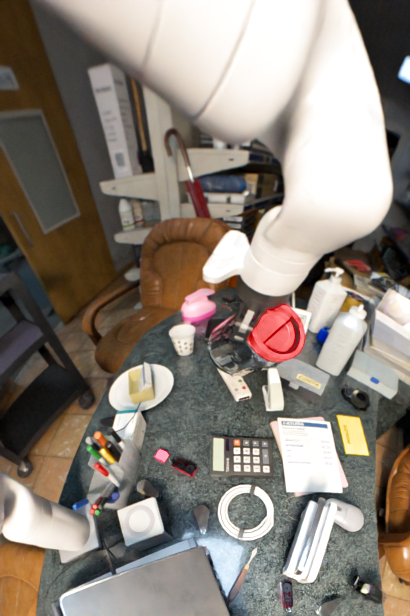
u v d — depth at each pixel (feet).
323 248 0.230
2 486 0.710
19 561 2.323
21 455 3.114
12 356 1.591
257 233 0.236
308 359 1.851
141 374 1.531
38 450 3.698
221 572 1.742
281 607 1.786
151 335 1.678
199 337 1.734
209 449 1.740
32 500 0.933
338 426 1.864
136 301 3.889
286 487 1.772
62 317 3.249
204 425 1.737
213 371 1.748
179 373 1.714
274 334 0.963
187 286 2.119
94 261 2.336
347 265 1.865
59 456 3.771
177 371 1.712
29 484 3.684
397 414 2.719
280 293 0.523
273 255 0.306
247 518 1.766
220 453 1.683
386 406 2.661
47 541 1.167
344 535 1.849
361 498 1.872
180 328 1.496
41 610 1.572
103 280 3.339
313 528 1.371
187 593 1.215
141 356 1.671
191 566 1.245
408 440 4.591
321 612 1.758
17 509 0.881
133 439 1.492
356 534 1.861
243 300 0.614
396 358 1.716
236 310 1.779
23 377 3.528
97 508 1.294
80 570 1.622
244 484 1.767
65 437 3.780
